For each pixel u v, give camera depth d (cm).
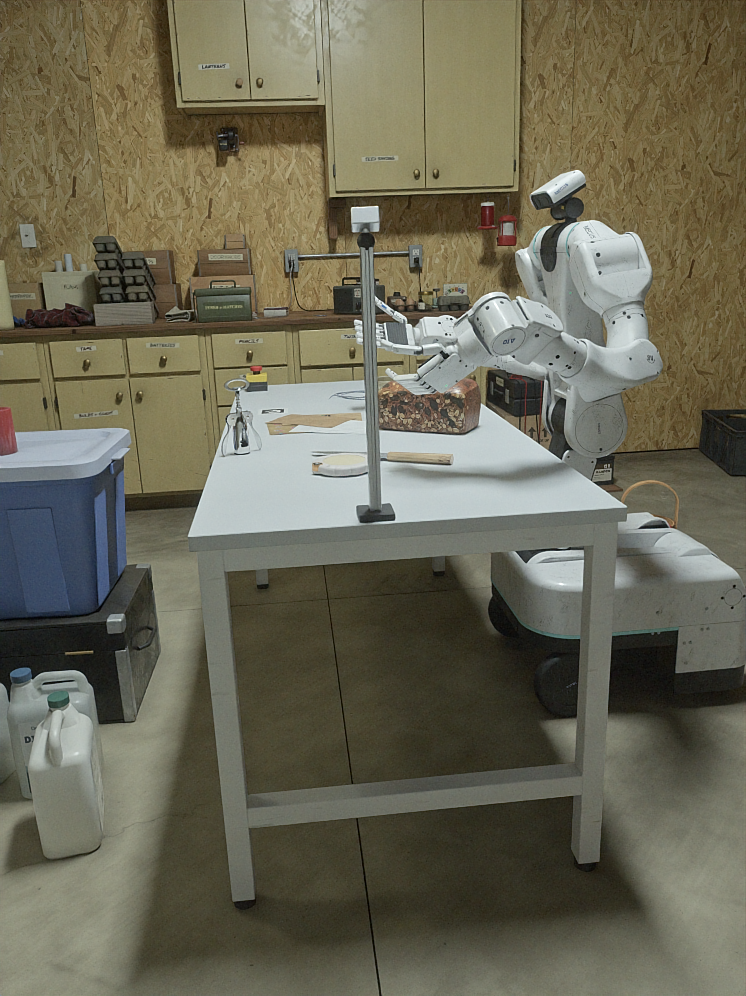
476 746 196.3
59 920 148.5
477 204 422.8
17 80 385.1
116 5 380.5
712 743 194.0
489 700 216.3
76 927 146.8
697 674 206.0
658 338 453.4
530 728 202.9
